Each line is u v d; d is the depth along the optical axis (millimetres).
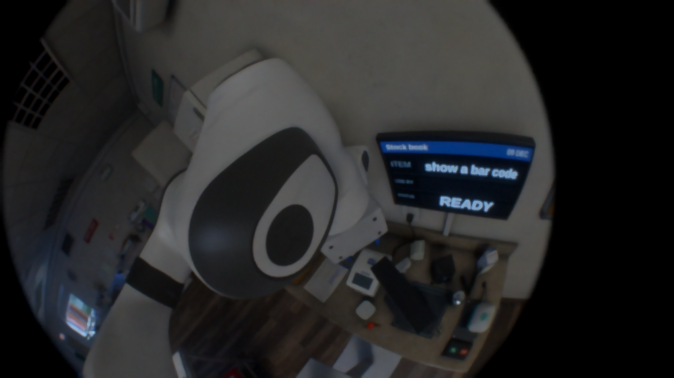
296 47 339
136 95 1778
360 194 165
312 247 95
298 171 88
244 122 95
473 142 165
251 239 70
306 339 1190
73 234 1658
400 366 517
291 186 84
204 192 76
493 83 88
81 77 610
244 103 98
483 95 124
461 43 97
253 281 76
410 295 254
